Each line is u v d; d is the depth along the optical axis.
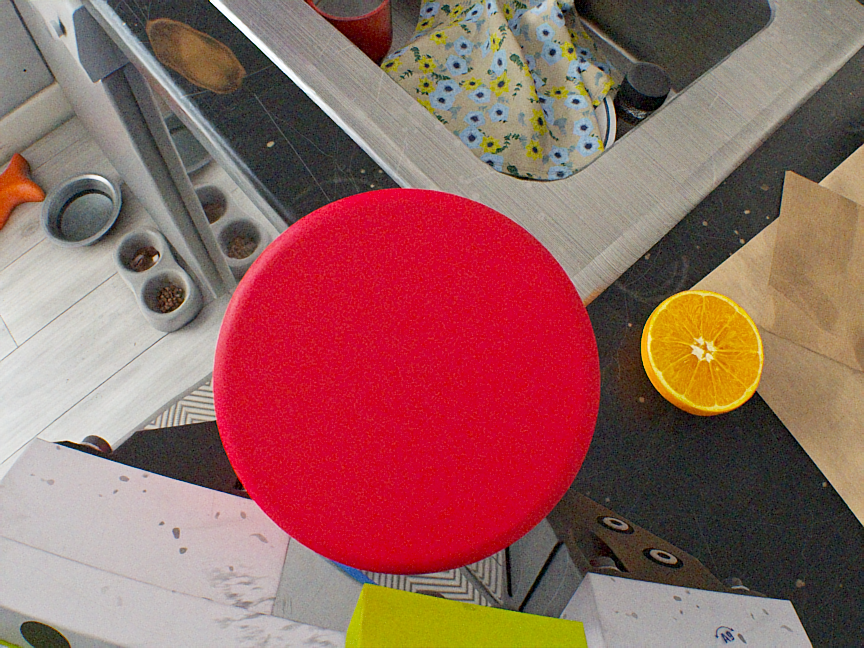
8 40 1.231
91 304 1.330
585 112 0.560
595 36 0.708
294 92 0.443
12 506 0.080
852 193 0.446
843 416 0.379
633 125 0.593
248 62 0.452
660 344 0.356
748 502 0.356
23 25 1.233
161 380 1.280
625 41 0.694
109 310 1.328
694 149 0.446
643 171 0.435
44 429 1.223
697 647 0.094
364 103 0.440
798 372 0.388
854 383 0.388
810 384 0.385
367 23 0.579
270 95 0.441
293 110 0.437
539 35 0.580
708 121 0.458
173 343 1.311
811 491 0.361
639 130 0.448
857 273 0.418
